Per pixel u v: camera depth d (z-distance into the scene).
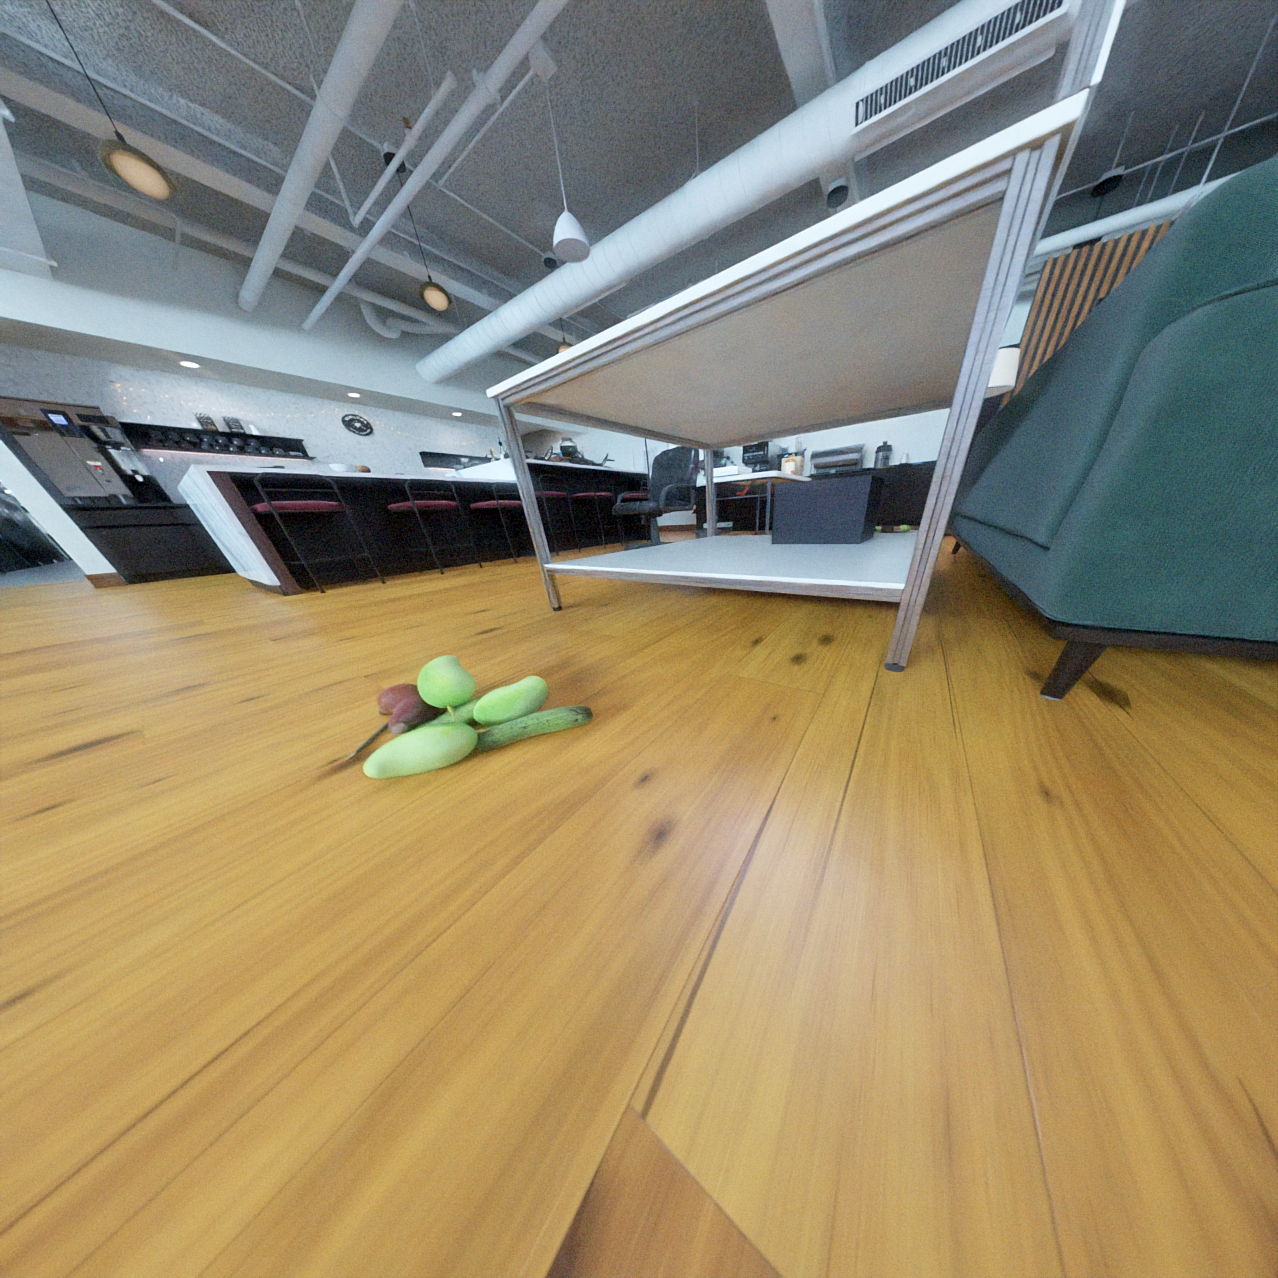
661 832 0.352
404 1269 0.151
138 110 1.876
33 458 2.774
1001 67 1.536
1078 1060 0.196
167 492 3.446
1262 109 2.351
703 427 1.426
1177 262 0.372
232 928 0.289
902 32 1.853
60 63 1.701
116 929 0.293
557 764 0.460
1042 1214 0.155
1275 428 0.311
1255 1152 0.166
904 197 0.402
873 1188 0.163
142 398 3.239
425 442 5.122
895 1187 0.163
